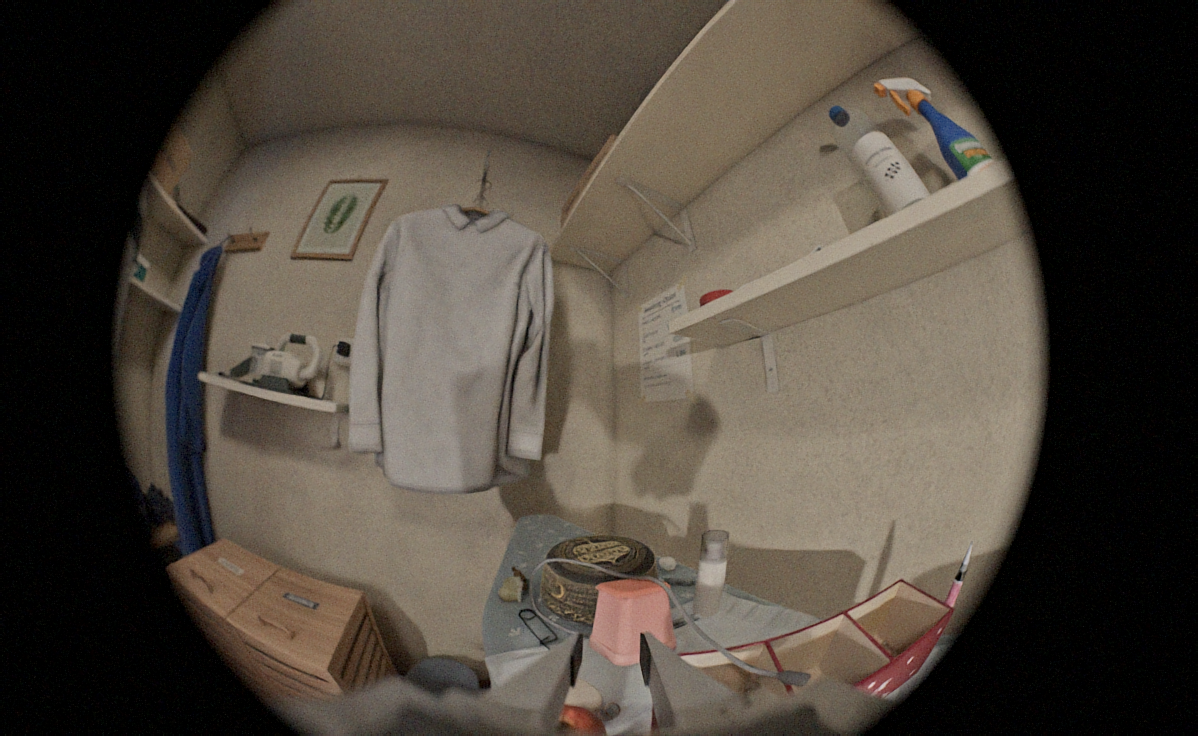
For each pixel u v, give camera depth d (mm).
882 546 132
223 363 326
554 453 790
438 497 621
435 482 471
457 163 849
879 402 204
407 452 459
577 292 942
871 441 206
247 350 397
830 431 274
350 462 531
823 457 276
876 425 203
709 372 538
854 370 249
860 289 209
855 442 230
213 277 264
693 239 596
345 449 532
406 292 523
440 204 792
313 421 499
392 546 519
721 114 332
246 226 388
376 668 215
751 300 287
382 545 506
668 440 634
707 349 549
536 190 971
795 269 224
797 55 139
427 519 590
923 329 140
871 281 185
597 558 311
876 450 195
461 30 402
